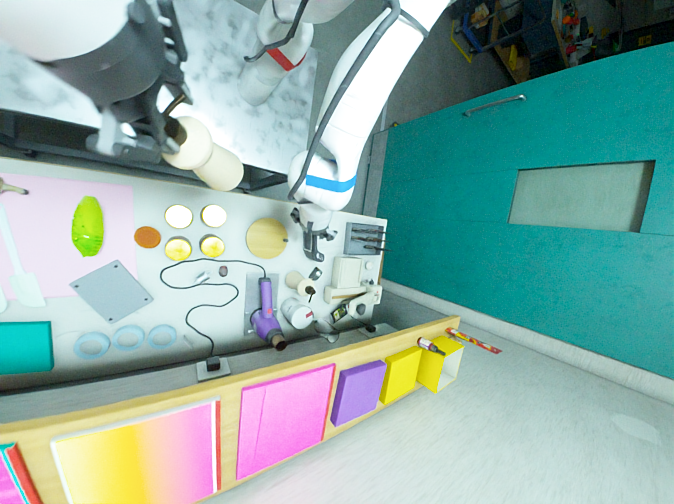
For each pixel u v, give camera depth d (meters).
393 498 0.398
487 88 3.096
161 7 0.149
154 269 0.613
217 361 0.614
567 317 0.964
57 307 0.505
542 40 2.310
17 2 0.061
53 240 0.480
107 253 0.545
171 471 0.301
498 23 2.568
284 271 0.852
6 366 0.446
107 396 0.471
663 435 0.558
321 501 0.382
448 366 0.714
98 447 0.243
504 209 1.186
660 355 0.718
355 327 1.150
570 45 2.479
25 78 0.399
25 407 0.395
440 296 1.493
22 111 0.409
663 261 0.723
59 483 0.229
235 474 0.377
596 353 0.912
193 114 0.596
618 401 0.727
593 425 0.610
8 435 0.197
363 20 1.754
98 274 0.534
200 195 0.642
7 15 0.064
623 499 0.388
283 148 0.761
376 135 2.006
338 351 0.475
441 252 1.492
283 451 0.418
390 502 0.391
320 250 0.927
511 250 1.159
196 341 0.717
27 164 0.429
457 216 1.404
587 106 0.894
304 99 0.765
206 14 0.557
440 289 1.494
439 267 1.503
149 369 0.649
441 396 0.703
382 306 1.534
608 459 0.491
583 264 0.922
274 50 0.439
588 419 0.635
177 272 0.648
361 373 0.485
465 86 2.765
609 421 0.626
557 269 0.999
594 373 0.913
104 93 0.122
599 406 0.698
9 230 0.427
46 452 0.219
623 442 0.543
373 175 2.036
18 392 0.472
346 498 0.391
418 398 0.684
